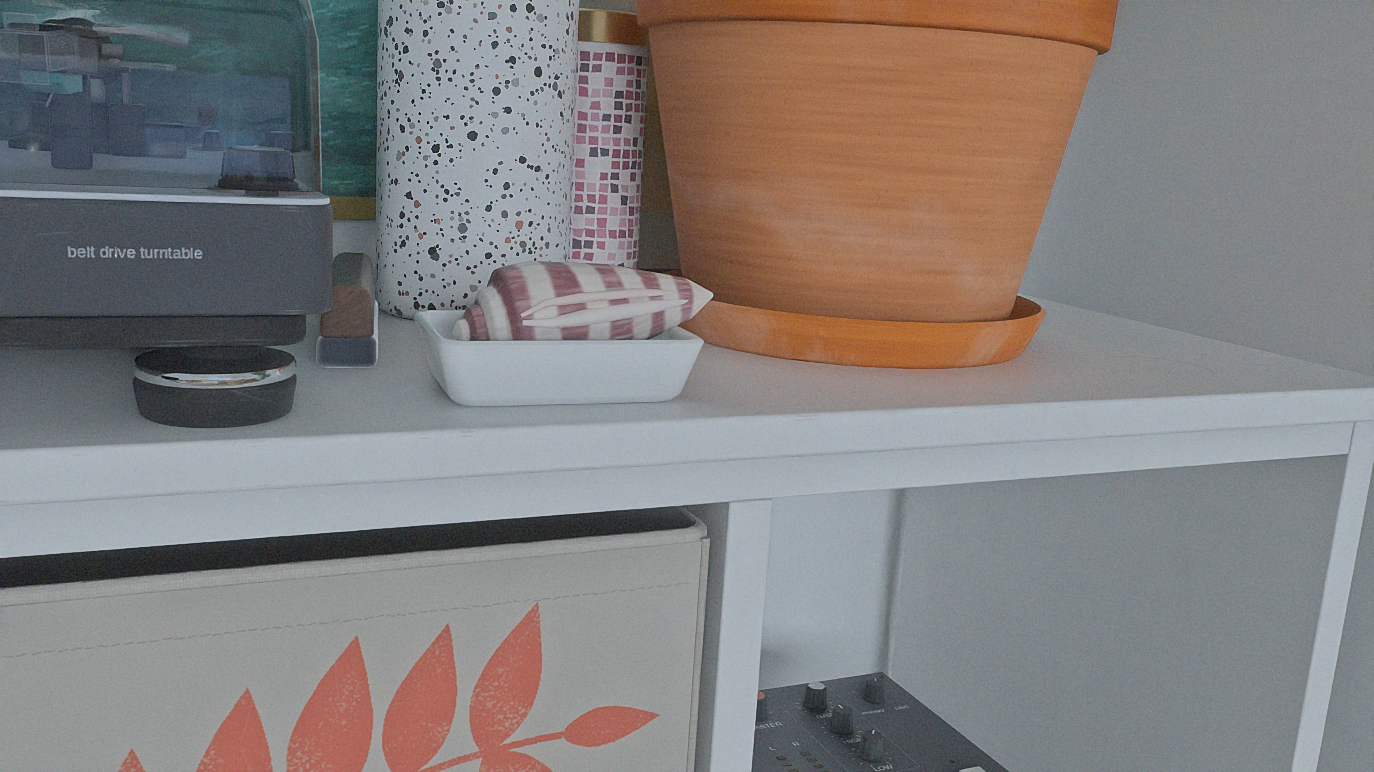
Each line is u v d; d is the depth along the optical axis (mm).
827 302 585
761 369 561
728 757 513
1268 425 587
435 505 436
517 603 460
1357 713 736
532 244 628
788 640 1017
